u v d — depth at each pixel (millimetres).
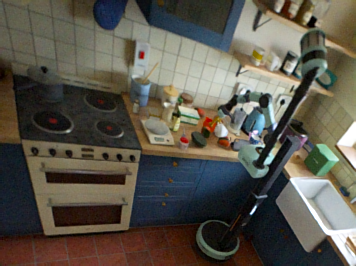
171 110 1799
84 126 1509
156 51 1715
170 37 1679
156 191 2016
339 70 2303
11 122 1315
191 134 1809
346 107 2297
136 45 1618
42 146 1368
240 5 1434
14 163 1420
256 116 2132
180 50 1763
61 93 1529
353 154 2431
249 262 2712
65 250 2014
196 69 1904
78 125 1494
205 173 2041
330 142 2464
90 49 1580
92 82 1694
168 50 1736
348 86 2257
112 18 1441
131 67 1737
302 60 1235
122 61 1690
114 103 1726
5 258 1815
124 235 2293
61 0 1363
